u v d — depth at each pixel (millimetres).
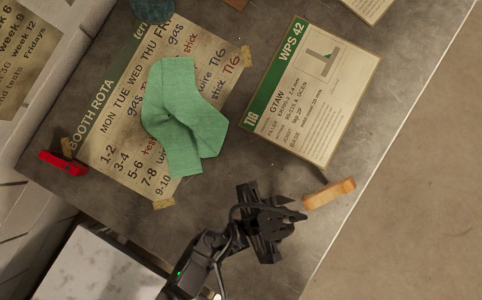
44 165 850
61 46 787
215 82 856
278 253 673
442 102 1620
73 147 851
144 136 852
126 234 845
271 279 841
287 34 858
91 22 844
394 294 1591
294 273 842
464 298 1591
